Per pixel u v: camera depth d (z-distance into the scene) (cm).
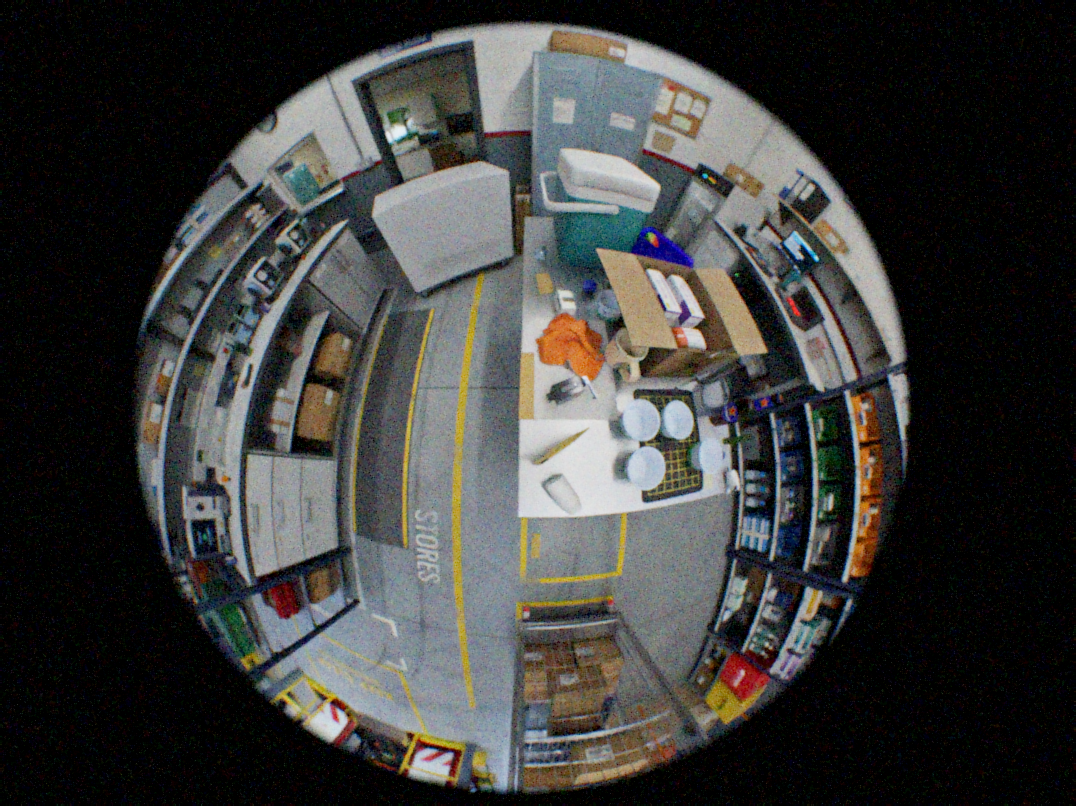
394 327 158.4
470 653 89.0
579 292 56.5
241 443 43.9
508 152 102.4
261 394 84.0
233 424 45.9
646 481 40.2
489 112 61.2
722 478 41.3
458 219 107.0
